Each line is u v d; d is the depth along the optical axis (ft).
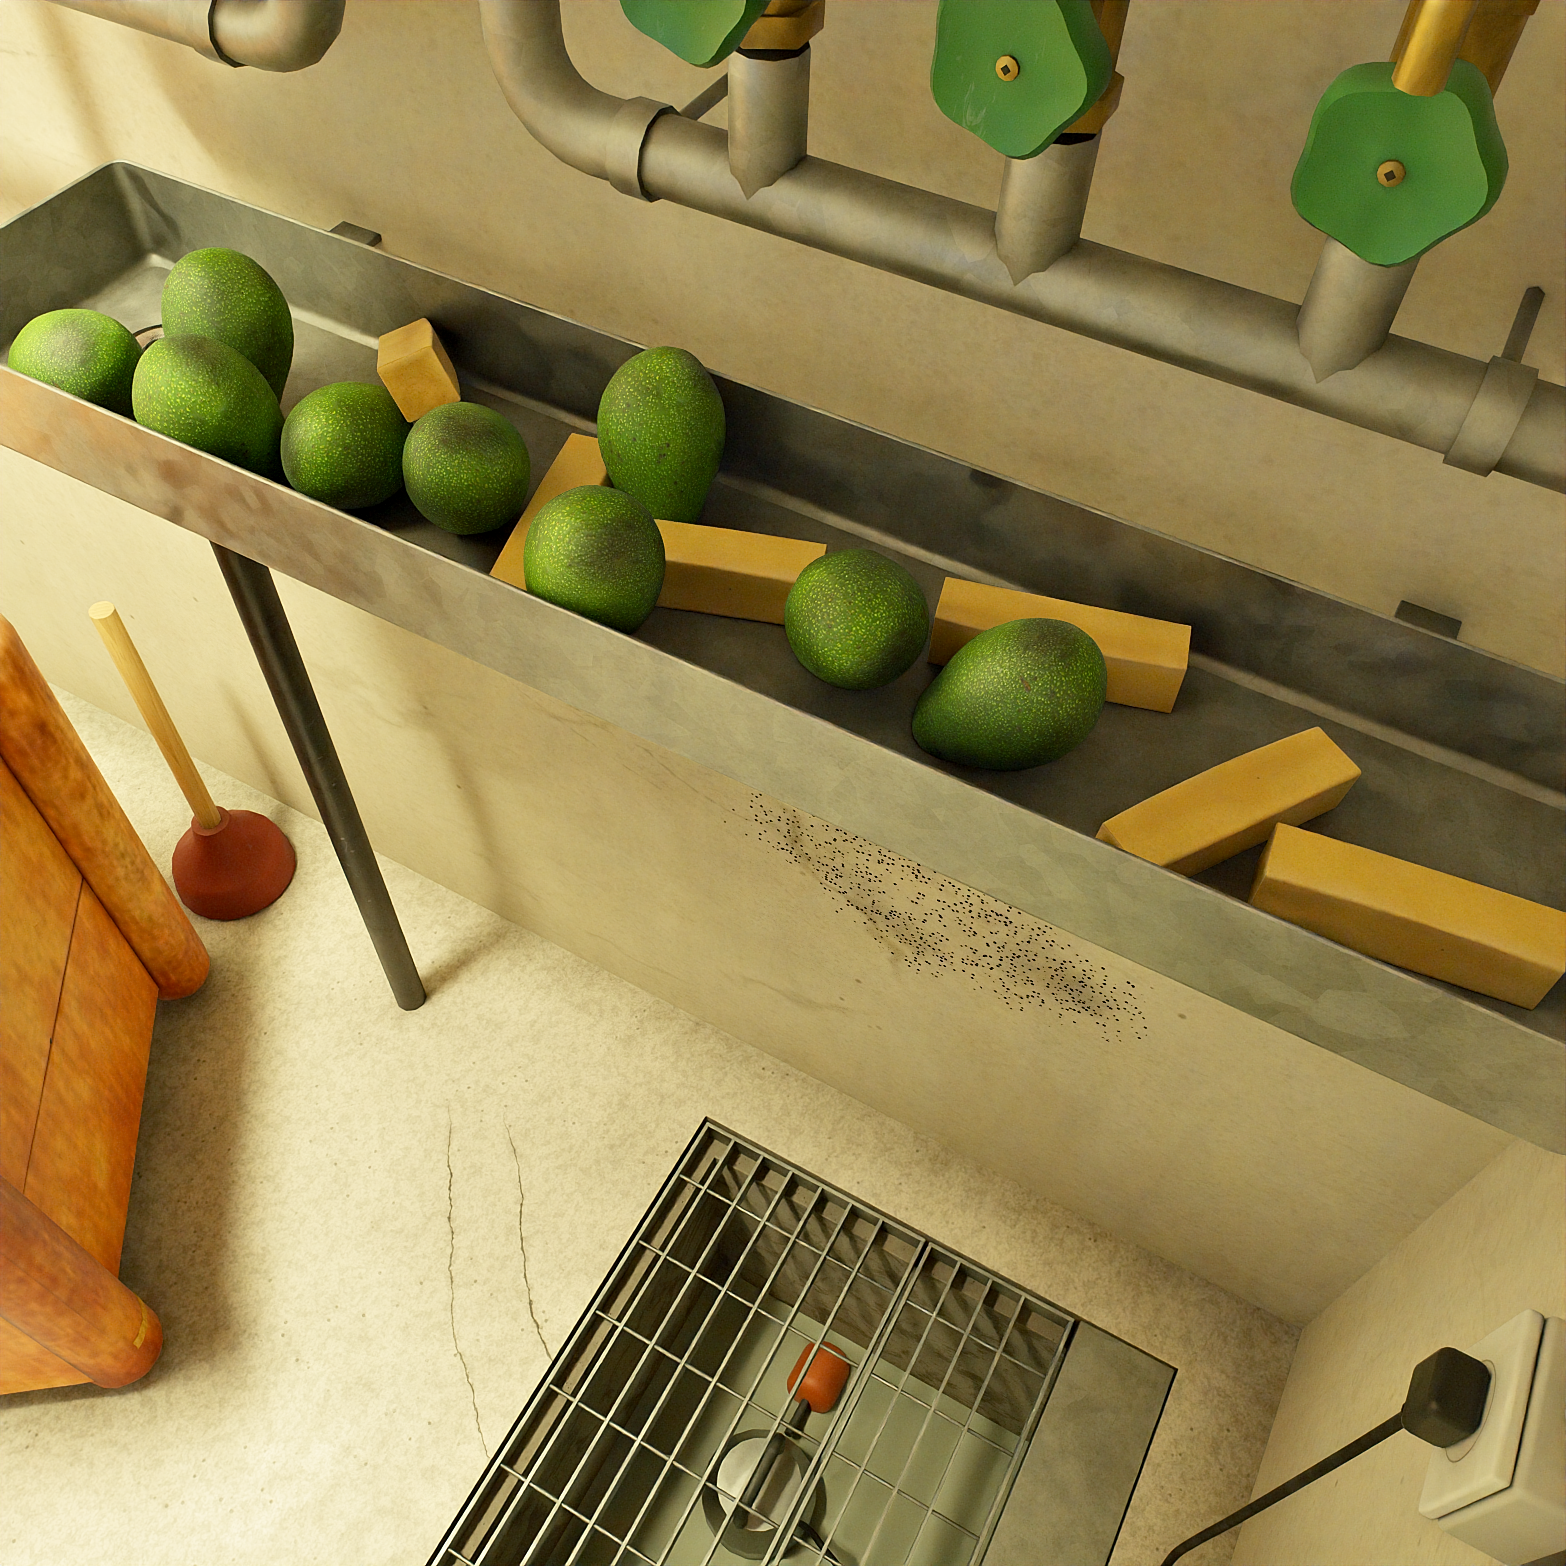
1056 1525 3.834
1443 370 1.595
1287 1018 1.819
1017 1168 4.358
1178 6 1.754
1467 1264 2.976
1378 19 1.654
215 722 5.047
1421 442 1.641
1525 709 2.011
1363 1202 3.507
